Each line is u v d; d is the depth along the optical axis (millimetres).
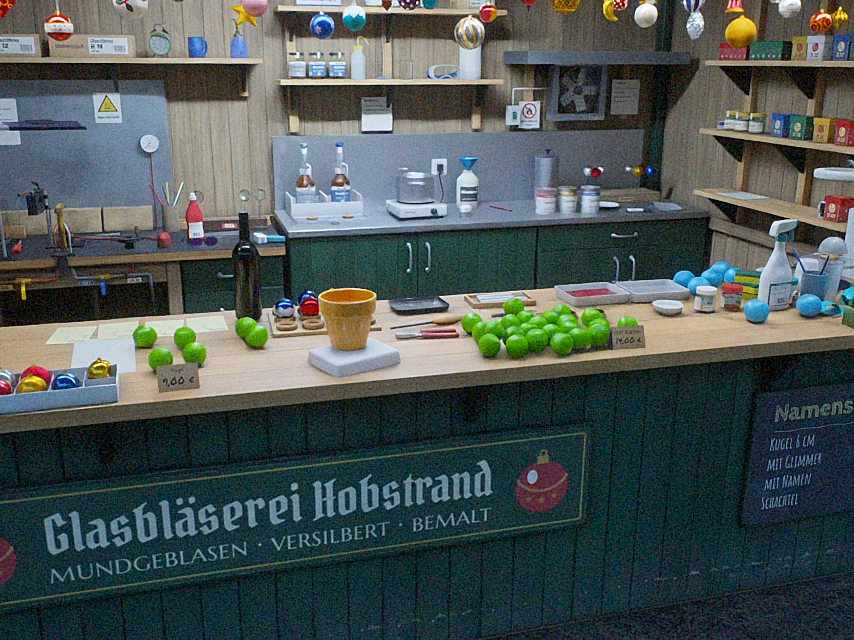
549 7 4674
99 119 4170
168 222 4233
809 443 2622
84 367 1983
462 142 4700
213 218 4315
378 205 4670
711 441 2543
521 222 4272
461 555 2415
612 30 4806
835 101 3692
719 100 4475
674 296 2690
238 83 4333
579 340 2206
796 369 2555
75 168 4205
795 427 2589
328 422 2192
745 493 2609
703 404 2499
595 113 4818
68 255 3717
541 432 2350
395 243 4135
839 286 2836
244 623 2288
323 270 4075
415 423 2264
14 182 4148
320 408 2175
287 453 2186
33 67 4078
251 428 2141
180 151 4362
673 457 2522
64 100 4108
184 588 2212
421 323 2411
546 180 4693
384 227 4088
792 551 2756
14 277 3719
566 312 2420
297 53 4224
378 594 2376
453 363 2134
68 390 1850
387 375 2051
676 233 4541
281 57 4368
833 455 2662
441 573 2414
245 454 2155
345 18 2106
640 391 2427
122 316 4511
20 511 2019
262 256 3993
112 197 4288
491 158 4771
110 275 3799
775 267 2558
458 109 4693
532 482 2387
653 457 2503
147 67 4212
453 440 2283
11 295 4333
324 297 2157
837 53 3391
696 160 4714
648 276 4568
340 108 4520
